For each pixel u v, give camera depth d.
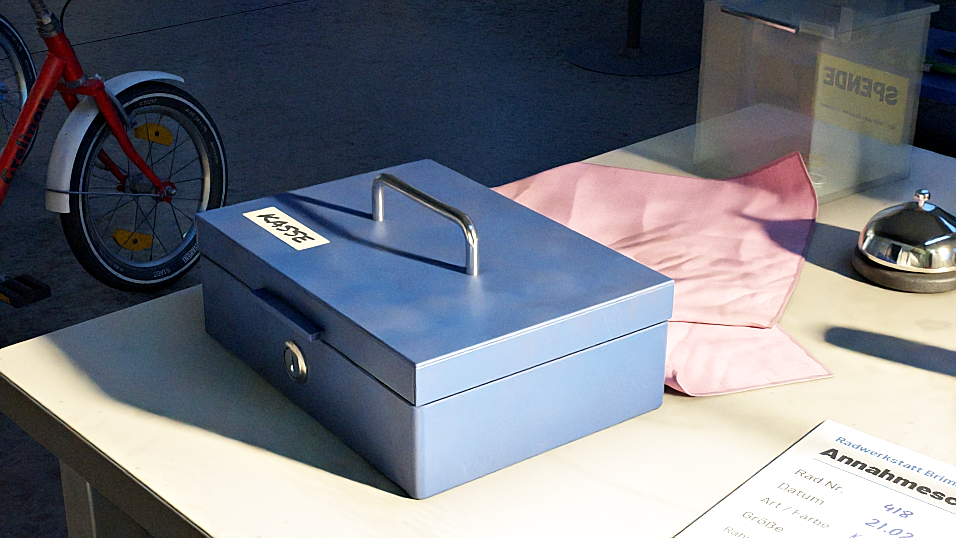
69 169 2.570
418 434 0.770
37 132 3.444
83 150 2.598
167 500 0.787
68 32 4.473
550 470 0.817
